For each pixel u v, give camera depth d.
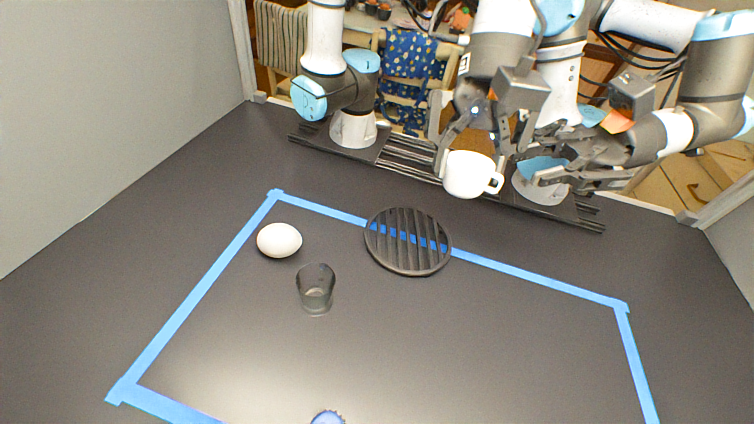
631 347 0.534
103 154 0.575
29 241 0.503
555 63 0.502
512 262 0.631
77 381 0.405
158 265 0.531
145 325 0.462
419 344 0.493
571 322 0.553
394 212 0.687
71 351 0.427
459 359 0.484
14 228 0.478
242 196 0.664
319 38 0.544
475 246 0.648
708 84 0.385
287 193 0.687
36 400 0.386
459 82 0.363
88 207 0.579
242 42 0.811
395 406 0.430
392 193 0.729
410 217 0.683
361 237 0.627
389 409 0.426
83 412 0.384
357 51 0.691
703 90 0.390
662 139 0.385
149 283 0.507
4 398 0.383
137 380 0.413
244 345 0.460
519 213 0.736
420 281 0.573
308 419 0.407
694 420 0.465
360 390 0.438
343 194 0.707
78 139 0.526
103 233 0.560
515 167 0.819
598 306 0.584
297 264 0.566
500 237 0.675
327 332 0.488
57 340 0.434
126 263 0.526
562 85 0.513
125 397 0.399
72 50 0.479
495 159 0.400
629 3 0.484
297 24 1.433
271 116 0.891
